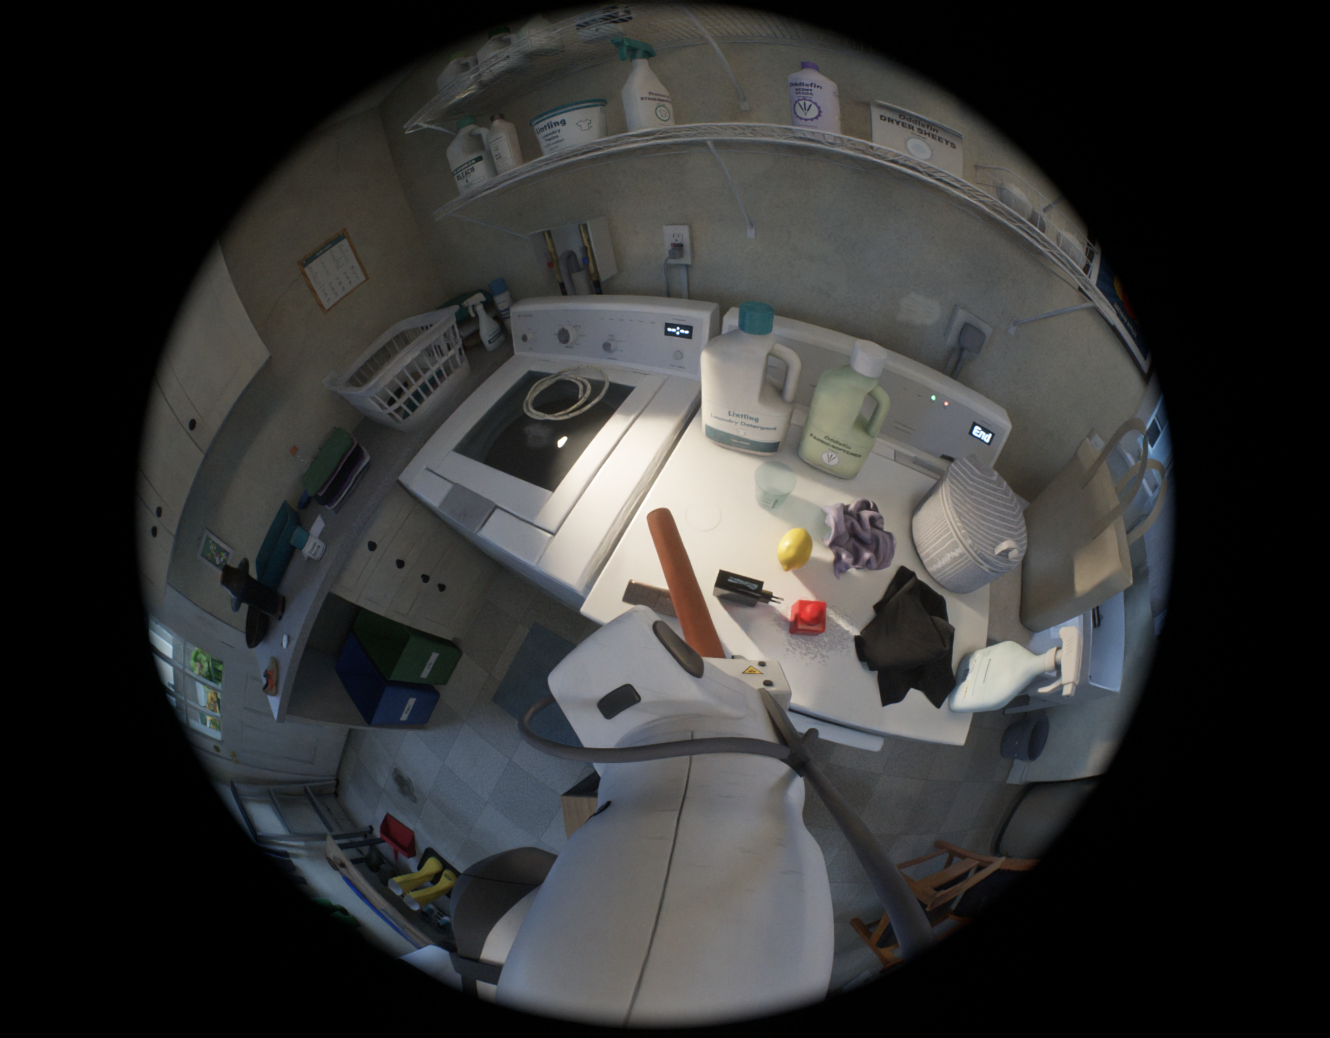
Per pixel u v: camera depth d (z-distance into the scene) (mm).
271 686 381
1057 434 379
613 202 584
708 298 768
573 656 137
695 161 419
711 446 635
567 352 863
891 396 535
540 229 662
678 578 282
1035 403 396
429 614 1091
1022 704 705
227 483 405
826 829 751
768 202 458
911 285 447
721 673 137
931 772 749
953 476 375
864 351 355
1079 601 198
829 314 639
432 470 717
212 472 315
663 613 446
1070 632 124
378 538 806
